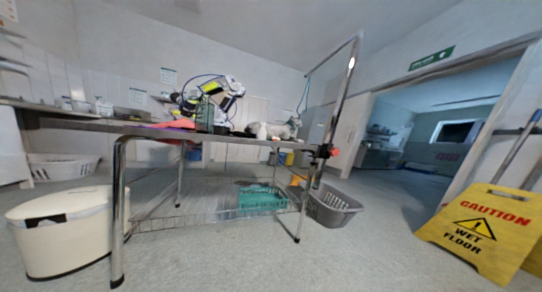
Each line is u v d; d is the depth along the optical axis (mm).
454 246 655
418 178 2789
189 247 555
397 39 1522
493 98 2595
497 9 939
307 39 1656
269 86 2292
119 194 337
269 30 1579
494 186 636
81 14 1399
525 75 823
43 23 1183
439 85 2401
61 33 1307
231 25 1564
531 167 775
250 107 2286
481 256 583
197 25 1614
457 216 690
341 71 2277
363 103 1800
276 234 685
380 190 1649
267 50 1936
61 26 1301
